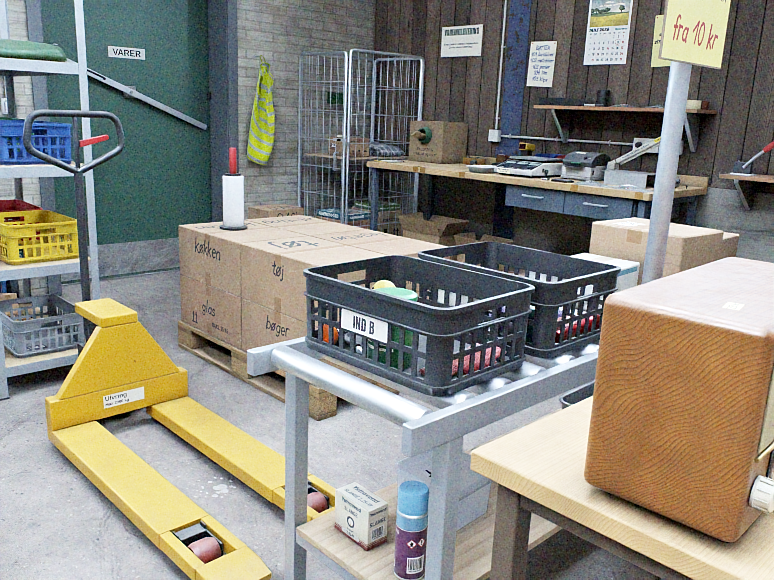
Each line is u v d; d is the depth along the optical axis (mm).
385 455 2663
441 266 1617
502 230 5323
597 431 891
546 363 1572
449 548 1325
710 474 797
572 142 4798
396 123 5981
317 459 2611
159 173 5218
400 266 1705
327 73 5766
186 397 2904
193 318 3621
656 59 4301
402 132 5945
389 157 5559
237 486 2403
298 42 5515
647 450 847
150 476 2278
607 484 892
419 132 5219
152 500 2141
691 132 4110
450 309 1249
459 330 1285
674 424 818
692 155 4228
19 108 4257
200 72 5278
